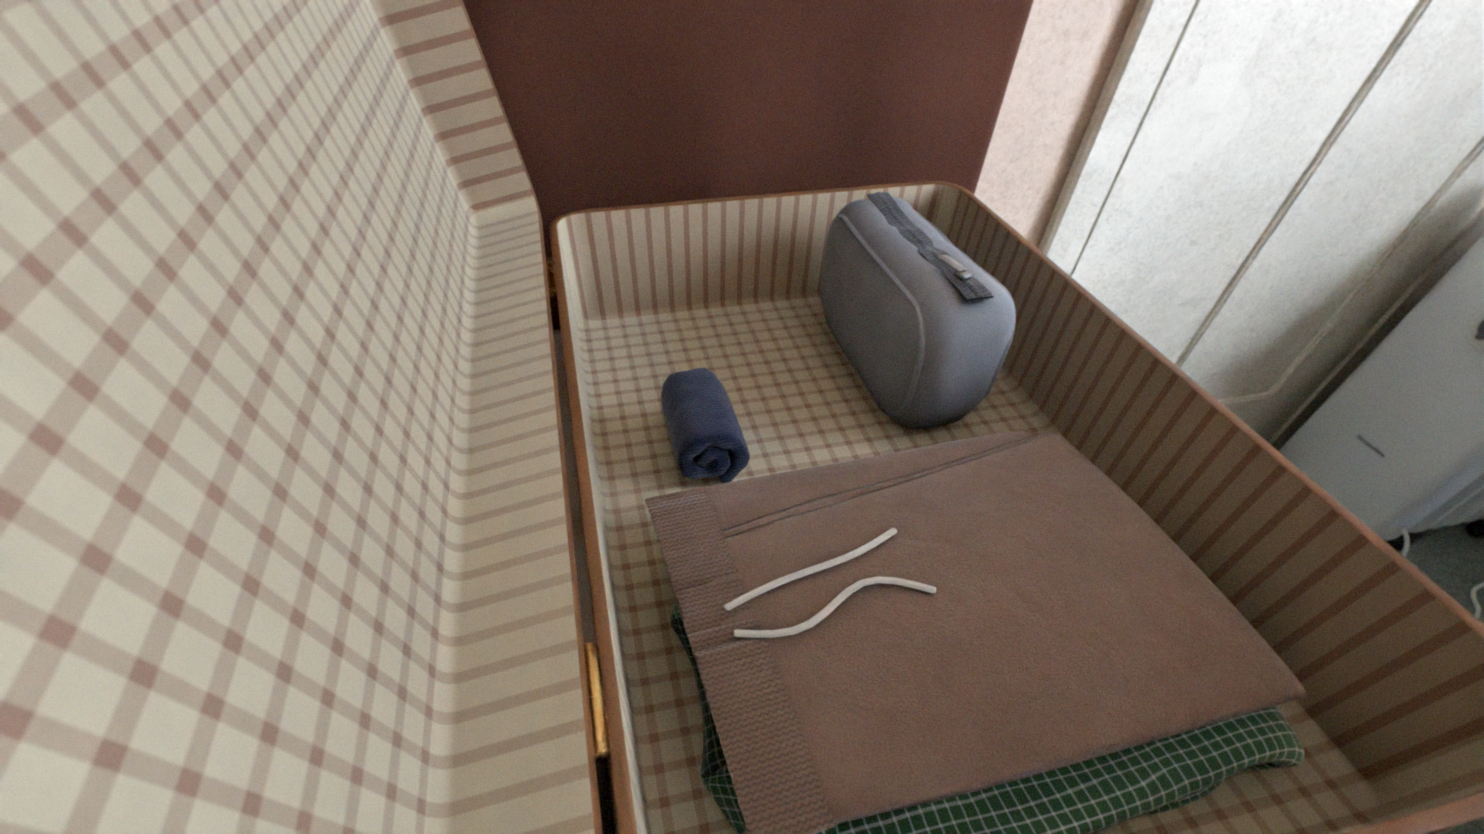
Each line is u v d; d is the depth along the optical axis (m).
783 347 0.600
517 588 0.280
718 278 0.626
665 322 0.626
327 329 0.243
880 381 0.498
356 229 0.295
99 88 0.163
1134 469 0.449
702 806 0.326
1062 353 0.499
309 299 0.236
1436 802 0.296
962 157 0.642
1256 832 0.321
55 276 0.135
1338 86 0.749
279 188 0.237
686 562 0.354
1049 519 0.378
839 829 0.311
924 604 0.337
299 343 0.221
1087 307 0.467
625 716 0.278
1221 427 0.380
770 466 0.493
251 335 0.196
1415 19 0.703
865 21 0.531
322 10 0.330
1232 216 0.858
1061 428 0.515
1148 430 0.432
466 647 0.265
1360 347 1.124
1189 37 0.660
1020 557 0.361
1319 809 0.329
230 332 0.186
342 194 0.290
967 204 0.587
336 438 0.227
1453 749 0.295
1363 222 0.919
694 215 0.574
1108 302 0.913
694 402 0.458
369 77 0.373
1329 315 1.058
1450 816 0.227
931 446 0.439
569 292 0.573
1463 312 0.927
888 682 0.308
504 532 0.303
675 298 0.632
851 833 0.309
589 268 0.589
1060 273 0.488
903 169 0.630
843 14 0.527
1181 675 0.314
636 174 0.581
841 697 0.303
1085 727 0.300
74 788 0.111
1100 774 0.320
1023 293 0.532
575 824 0.213
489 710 0.245
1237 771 0.317
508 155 0.504
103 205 0.153
